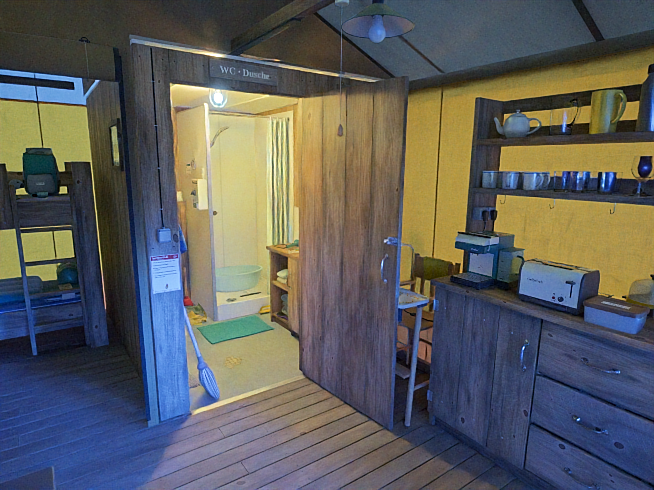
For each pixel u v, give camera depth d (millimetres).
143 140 2141
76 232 3177
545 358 1806
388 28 1447
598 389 1639
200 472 2044
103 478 1993
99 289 3366
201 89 3307
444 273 2623
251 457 2155
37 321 3176
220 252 4862
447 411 2301
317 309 2767
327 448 2232
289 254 3520
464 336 2153
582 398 1694
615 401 1593
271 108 4393
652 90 1646
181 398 2499
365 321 2420
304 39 2557
